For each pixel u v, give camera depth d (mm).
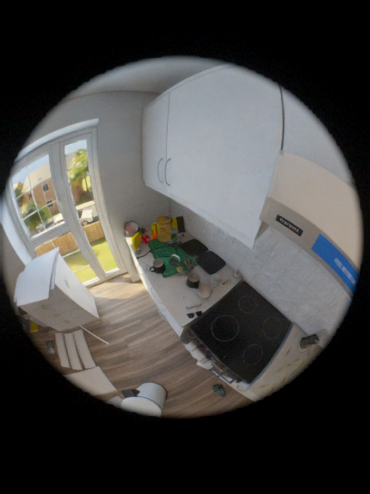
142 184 1088
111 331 1065
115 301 1437
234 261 889
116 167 844
